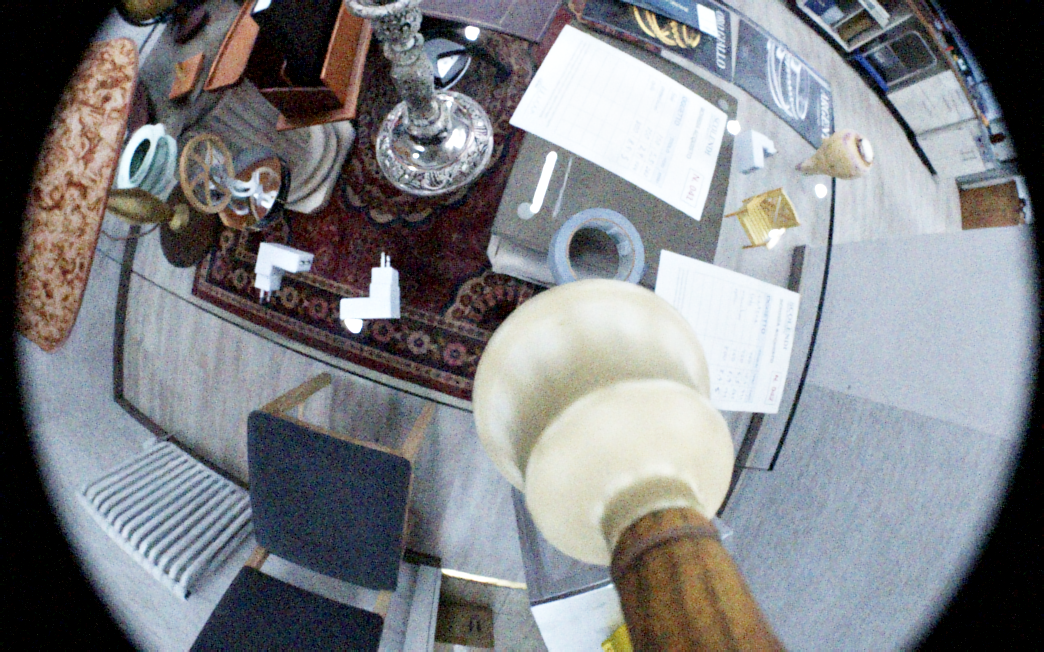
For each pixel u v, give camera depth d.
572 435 0.058
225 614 0.388
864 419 0.774
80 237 0.105
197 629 0.368
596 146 0.429
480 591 1.233
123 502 0.468
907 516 0.468
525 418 0.077
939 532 0.331
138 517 0.476
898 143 1.477
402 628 0.780
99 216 0.117
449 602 1.220
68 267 0.100
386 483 0.692
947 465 0.400
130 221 0.229
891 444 0.633
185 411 1.036
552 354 0.087
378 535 0.691
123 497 0.487
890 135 1.457
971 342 0.416
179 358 1.025
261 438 0.648
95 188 0.107
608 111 0.428
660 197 0.442
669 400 0.057
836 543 0.676
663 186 0.442
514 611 1.259
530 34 0.402
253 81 0.266
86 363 0.697
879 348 0.786
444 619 1.107
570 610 0.453
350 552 0.682
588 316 0.095
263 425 0.651
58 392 0.496
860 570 0.531
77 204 0.094
